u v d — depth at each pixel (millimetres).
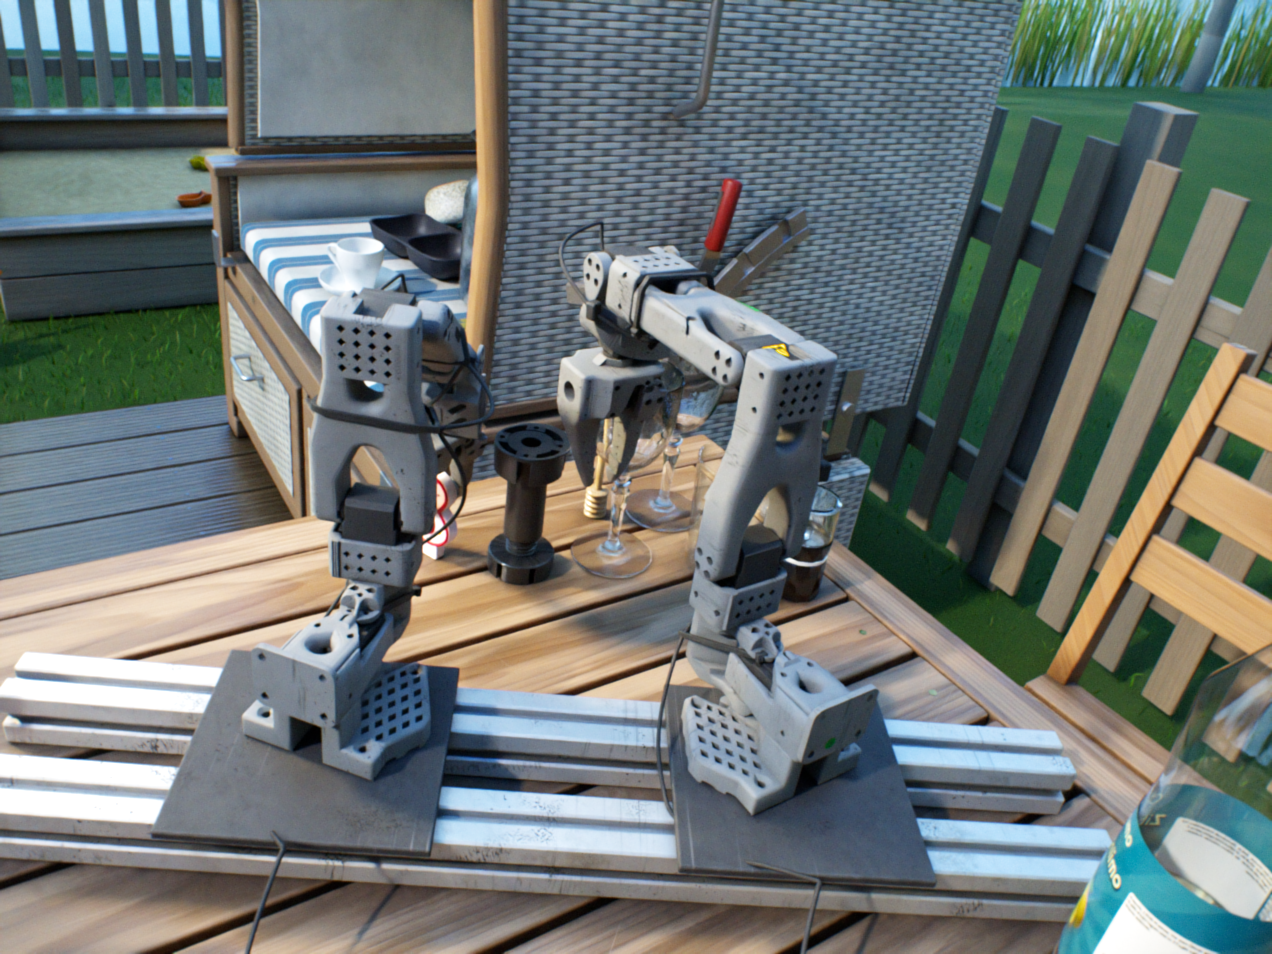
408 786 593
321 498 602
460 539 885
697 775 623
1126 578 1215
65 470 2175
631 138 1186
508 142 1111
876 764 655
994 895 616
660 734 637
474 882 589
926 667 817
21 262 2657
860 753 643
